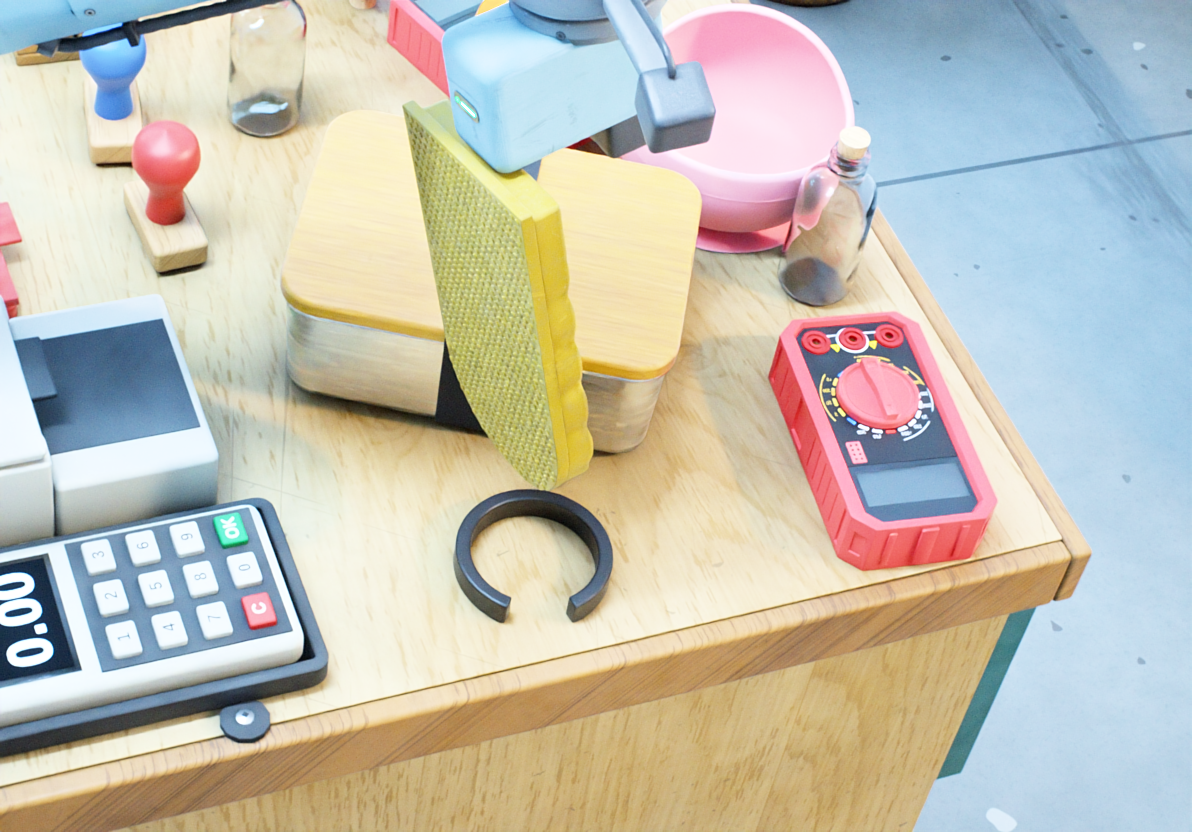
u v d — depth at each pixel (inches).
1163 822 84.89
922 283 49.69
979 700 49.52
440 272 40.57
